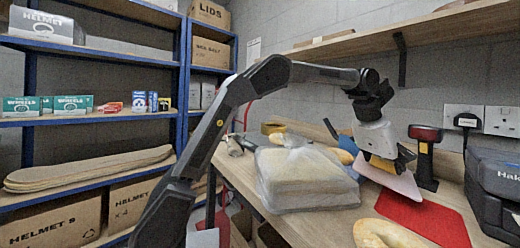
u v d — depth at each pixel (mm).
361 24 696
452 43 489
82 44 1007
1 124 693
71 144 1097
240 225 858
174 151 1403
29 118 748
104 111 966
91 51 872
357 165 431
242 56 1516
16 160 950
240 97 228
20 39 718
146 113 1062
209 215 738
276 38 1137
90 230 929
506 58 416
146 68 1376
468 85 463
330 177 354
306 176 343
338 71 316
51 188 828
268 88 232
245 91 225
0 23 898
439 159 490
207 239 295
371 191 402
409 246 220
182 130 1233
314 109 870
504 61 418
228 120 229
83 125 1132
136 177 1138
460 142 471
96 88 1170
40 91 1000
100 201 955
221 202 1372
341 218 308
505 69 417
